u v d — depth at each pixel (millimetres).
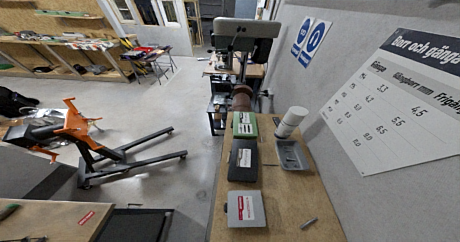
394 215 254
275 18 1288
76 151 1636
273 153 529
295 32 788
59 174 1298
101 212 526
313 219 368
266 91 1161
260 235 342
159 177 1448
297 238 341
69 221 502
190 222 1171
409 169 238
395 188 256
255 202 372
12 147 1637
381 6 311
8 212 503
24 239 457
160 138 1842
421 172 223
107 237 594
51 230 481
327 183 431
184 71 3523
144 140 1654
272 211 383
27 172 1092
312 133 535
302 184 444
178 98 2581
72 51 2822
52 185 1256
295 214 380
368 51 333
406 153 242
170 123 2067
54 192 1277
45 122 1422
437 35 216
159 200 1286
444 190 198
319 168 475
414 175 231
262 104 1538
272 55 1278
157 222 1027
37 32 2530
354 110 354
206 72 1565
